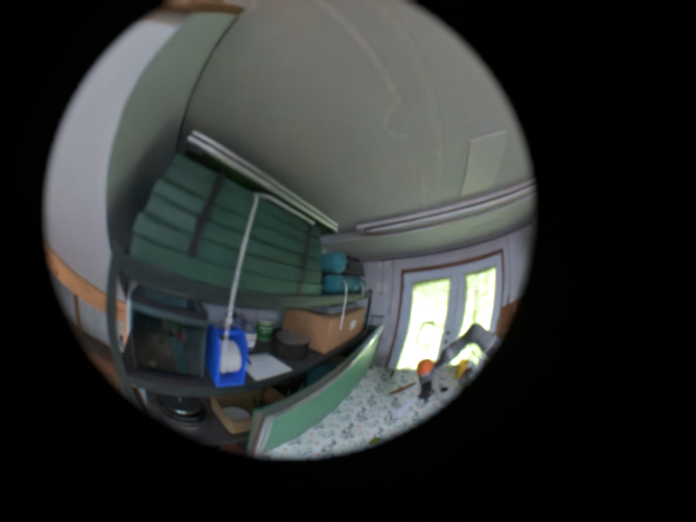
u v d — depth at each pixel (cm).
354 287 103.4
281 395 46.2
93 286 27.1
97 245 22.5
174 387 12.8
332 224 89.8
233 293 39.2
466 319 60.7
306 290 62.9
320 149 65.9
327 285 90.6
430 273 144.0
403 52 16.2
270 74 35.9
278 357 57.0
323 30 18.6
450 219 75.3
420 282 149.6
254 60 30.7
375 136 51.5
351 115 46.1
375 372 74.7
